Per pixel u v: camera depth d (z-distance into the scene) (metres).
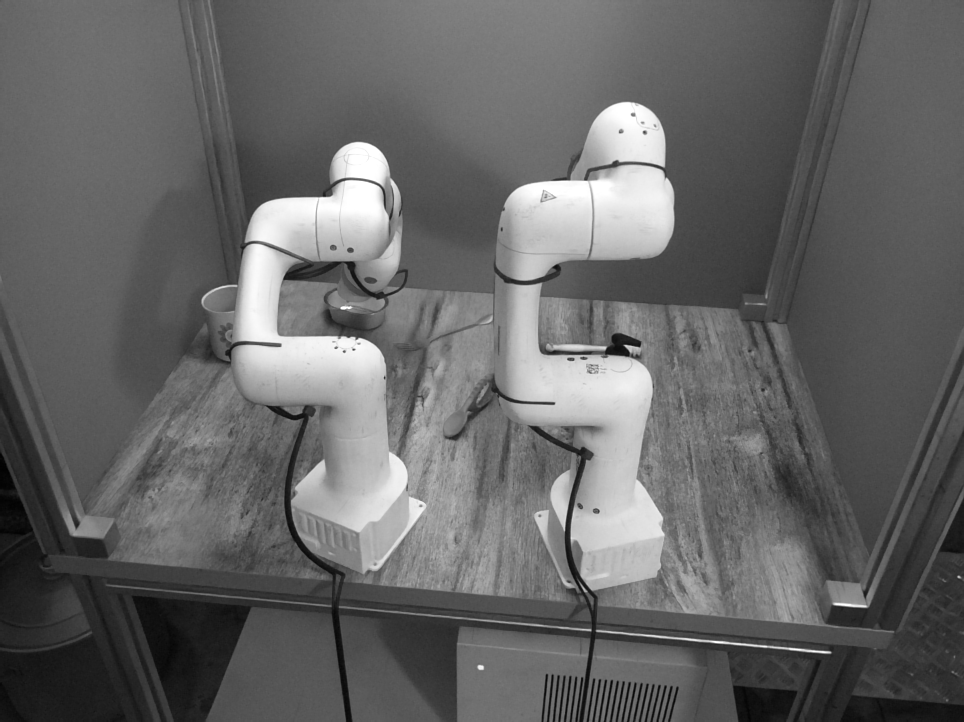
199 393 1.344
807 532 1.119
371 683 1.692
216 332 1.381
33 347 1.010
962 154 0.910
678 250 1.520
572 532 1.011
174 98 1.331
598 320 1.537
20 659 1.686
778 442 1.267
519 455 1.235
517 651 1.421
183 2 1.320
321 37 1.369
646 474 1.206
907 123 1.061
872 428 1.104
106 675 1.784
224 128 1.435
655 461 1.229
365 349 0.959
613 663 1.414
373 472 1.033
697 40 1.314
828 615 0.992
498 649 1.423
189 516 1.126
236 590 1.088
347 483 1.034
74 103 1.059
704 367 1.422
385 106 1.424
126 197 1.204
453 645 1.768
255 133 1.475
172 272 1.367
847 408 1.199
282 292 1.601
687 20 1.299
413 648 1.761
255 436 1.261
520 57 1.356
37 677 1.719
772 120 1.372
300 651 1.751
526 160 1.453
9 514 2.312
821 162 1.363
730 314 1.561
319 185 1.519
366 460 1.017
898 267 1.057
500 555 1.079
